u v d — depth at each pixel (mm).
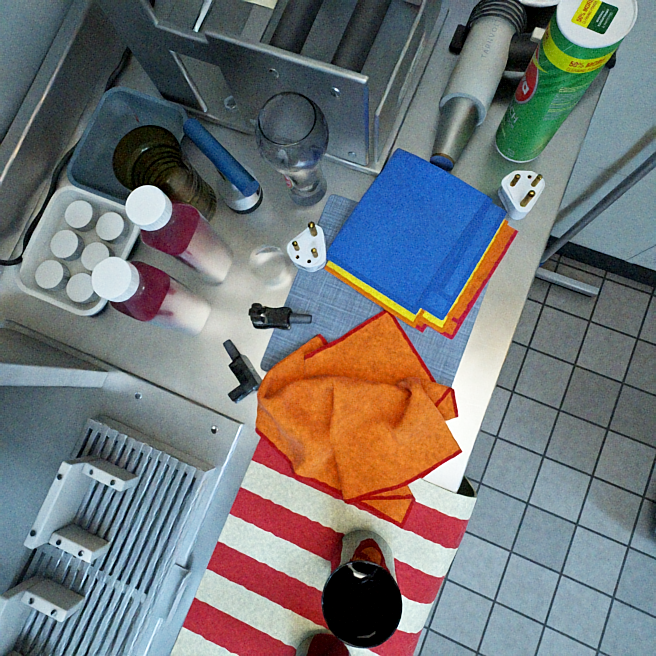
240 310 534
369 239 511
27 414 525
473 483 1330
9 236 557
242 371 497
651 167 804
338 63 405
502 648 1258
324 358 504
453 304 501
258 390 479
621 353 1350
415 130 550
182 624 486
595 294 1335
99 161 578
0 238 547
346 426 484
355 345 510
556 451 1324
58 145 576
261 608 478
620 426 1319
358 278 515
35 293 536
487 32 490
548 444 1328
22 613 444
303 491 493
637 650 1231
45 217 551
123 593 483
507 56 503
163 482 466
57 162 585
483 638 1266
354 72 392
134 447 475
